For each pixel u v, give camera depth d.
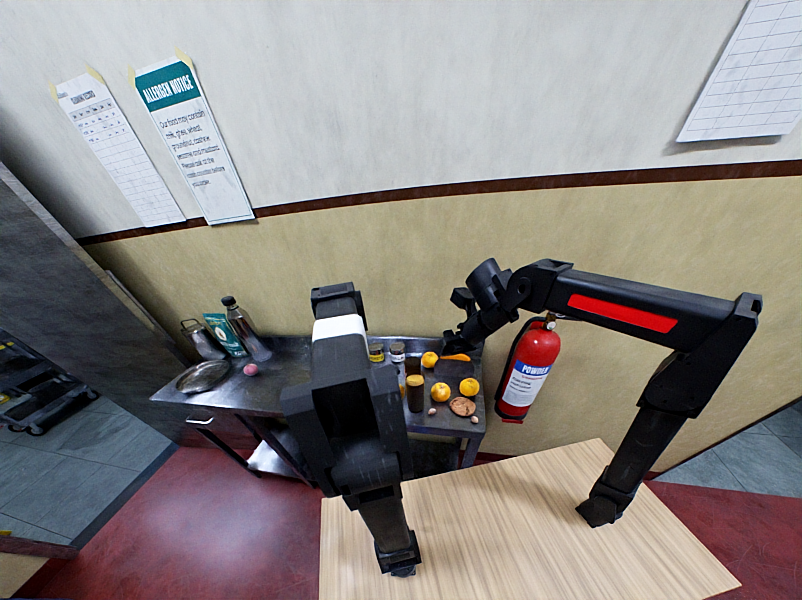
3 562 1.073
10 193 0.597
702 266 0.569
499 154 0.497
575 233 0.577
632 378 0.865
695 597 0.385
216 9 0.410
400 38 0.403
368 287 0.802
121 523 1.443
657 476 1.304
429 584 0.439
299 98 0.484
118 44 0.461
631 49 0.367
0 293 0.856
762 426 1.540
